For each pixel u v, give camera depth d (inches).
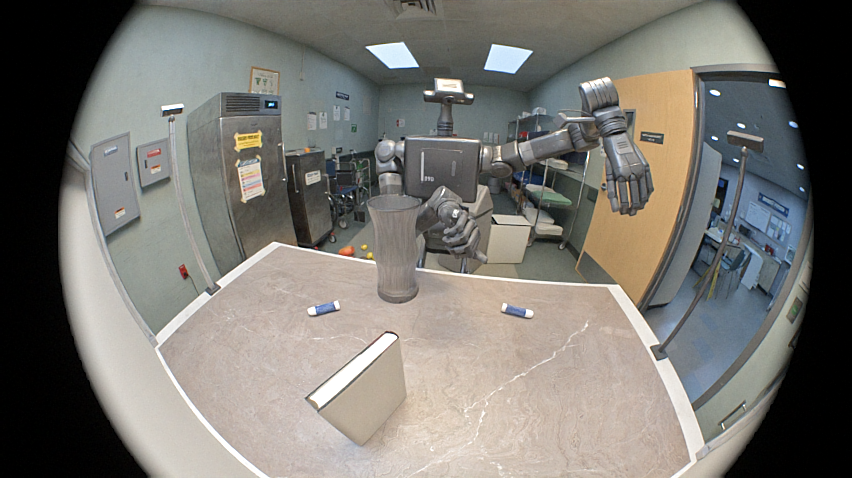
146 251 21.70
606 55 52.70
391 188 31.00
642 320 19.27
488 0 46.38
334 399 6.72
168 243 30.71
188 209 38.60
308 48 76.43
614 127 10.47
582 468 6.34
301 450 7.76
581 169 90.32
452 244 16.29
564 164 87.05
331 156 129.38
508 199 177.90
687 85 19.30
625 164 10.16
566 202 91.67
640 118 41.42
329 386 7.32
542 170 144.31
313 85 92.57
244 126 38.49
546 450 8.77
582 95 11.78
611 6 26.20
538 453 8.70
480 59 109.72
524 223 81.78
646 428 6.77
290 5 36.26
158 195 25.63
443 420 12.12
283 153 55.00
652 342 15.49
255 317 18.39
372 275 29.02
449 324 21.76
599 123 11.51
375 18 60.96
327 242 96.91
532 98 158.49
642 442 5.78
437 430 11.32
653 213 41.36
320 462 7.39
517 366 16.63
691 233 38.64
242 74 46.05
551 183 128.23
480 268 84.31
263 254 30.97
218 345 13.08
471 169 29.35
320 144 114.47
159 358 6.79
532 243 100.96
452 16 61.14
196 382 8.04
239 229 43.11
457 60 115.86
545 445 9.19
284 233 63.07
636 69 38.96
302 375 13.90
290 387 12.45
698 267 76.54
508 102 177.54
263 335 16.55
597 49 57.17
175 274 32.97
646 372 12.18
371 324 20.96
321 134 113.19
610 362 14.95
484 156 28.46
